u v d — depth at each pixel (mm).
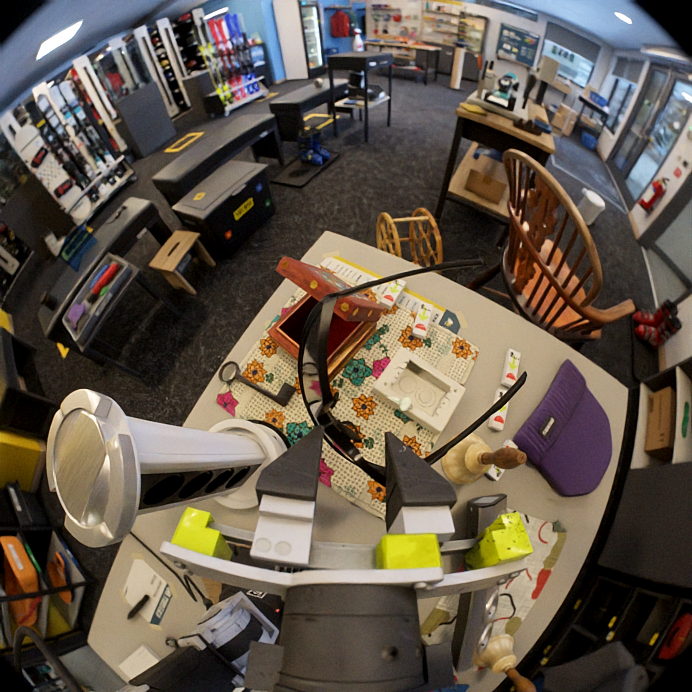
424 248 1457
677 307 905
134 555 315
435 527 93
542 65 728
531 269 648
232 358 454
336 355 400
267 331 424
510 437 370
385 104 2523
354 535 336
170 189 1293
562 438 340
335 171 1826
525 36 1891
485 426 381
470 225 1525
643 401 877
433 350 433
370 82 3121
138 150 2466
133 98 1763
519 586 265
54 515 914
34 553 632
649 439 761
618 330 1174
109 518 84
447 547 99
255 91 2875
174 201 1465
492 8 1632
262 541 86
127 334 1385
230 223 1369
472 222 1536
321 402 142
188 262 1394
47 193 1547
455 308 464
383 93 1806
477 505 283
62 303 919
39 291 1782
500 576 77
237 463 240
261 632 180
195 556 76
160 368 1276
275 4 1859
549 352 418
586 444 329
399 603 64
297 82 3397
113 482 91
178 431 177
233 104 2740
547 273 554
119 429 111
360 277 501
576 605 562
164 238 1522
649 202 1163
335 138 2091
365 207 1622
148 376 1263
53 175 1334
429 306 450
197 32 1447
